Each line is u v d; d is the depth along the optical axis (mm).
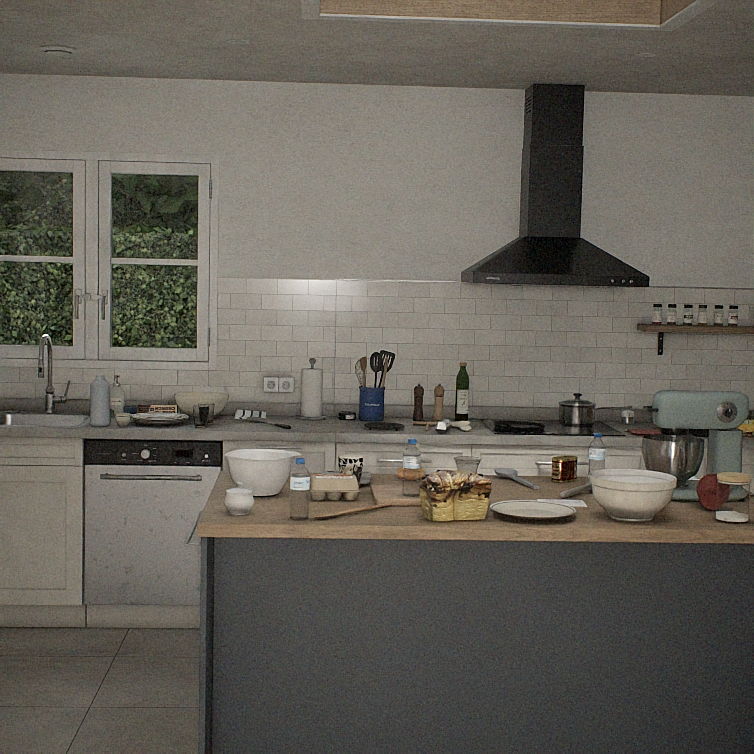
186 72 5776
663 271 6190
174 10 4334
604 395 6224
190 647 5425
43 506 5552
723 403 4139
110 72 5832
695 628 3971
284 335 6123
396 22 4457
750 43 4706
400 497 3947
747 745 4016
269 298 6103
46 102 5967
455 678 3948
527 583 3931
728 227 6186
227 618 3893
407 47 4968
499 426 5772
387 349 6149
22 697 4765
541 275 5685
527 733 3976
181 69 5688
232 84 6003
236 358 6122
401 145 6069
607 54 5022
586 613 3949
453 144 6081
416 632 3928
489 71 5535
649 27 4387
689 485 4207
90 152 5999
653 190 6150
